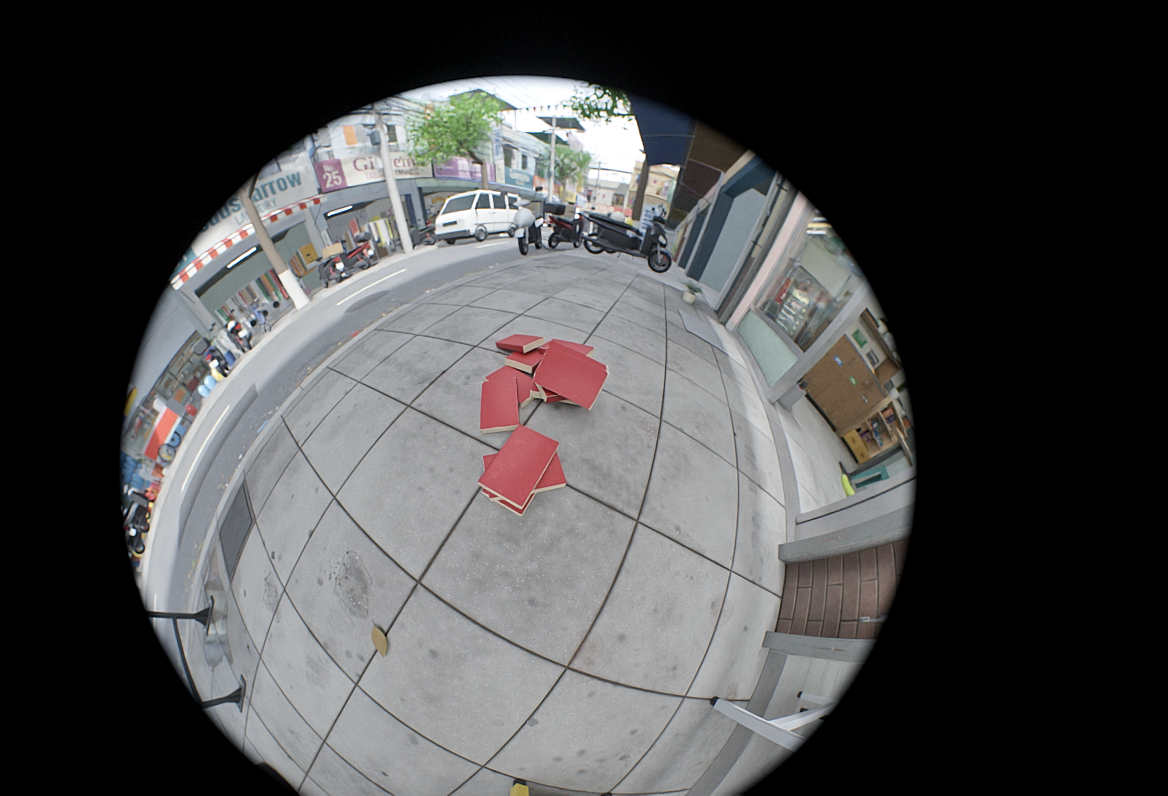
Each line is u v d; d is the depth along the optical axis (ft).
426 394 2.108
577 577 1.331
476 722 0.805
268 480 1.647
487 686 0.965
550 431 1.863
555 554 1.408
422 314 3.204
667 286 5.555
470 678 0.991
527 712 0.859
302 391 2.406
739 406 2.190
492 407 1.829
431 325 2.924
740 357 3.088
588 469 1.696
